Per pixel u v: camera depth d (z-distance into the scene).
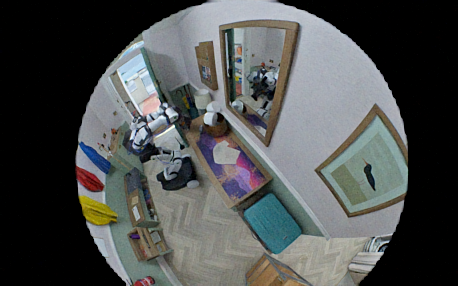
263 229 0.938
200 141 1.274
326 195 0.557
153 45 0.753
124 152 1.365
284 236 0.900
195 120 1.446
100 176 0.785
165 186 1.663
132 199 1.237
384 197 0.197
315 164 0.544
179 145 2.242
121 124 1.388
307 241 1.423
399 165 0.116
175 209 1.660
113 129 1.212
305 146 0.549
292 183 0.839
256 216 0.991
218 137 1.297
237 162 1.153
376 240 0.929
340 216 0.495
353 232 0.407
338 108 0.288
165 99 1.220
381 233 0.197
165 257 1.247
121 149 1.281
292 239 0.881
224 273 1.222
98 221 0.437
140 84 2.847
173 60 1.258
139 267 0.648
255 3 0.132
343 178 0.398
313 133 0.461
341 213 0.481
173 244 1.384
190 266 1.235
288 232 0.915
